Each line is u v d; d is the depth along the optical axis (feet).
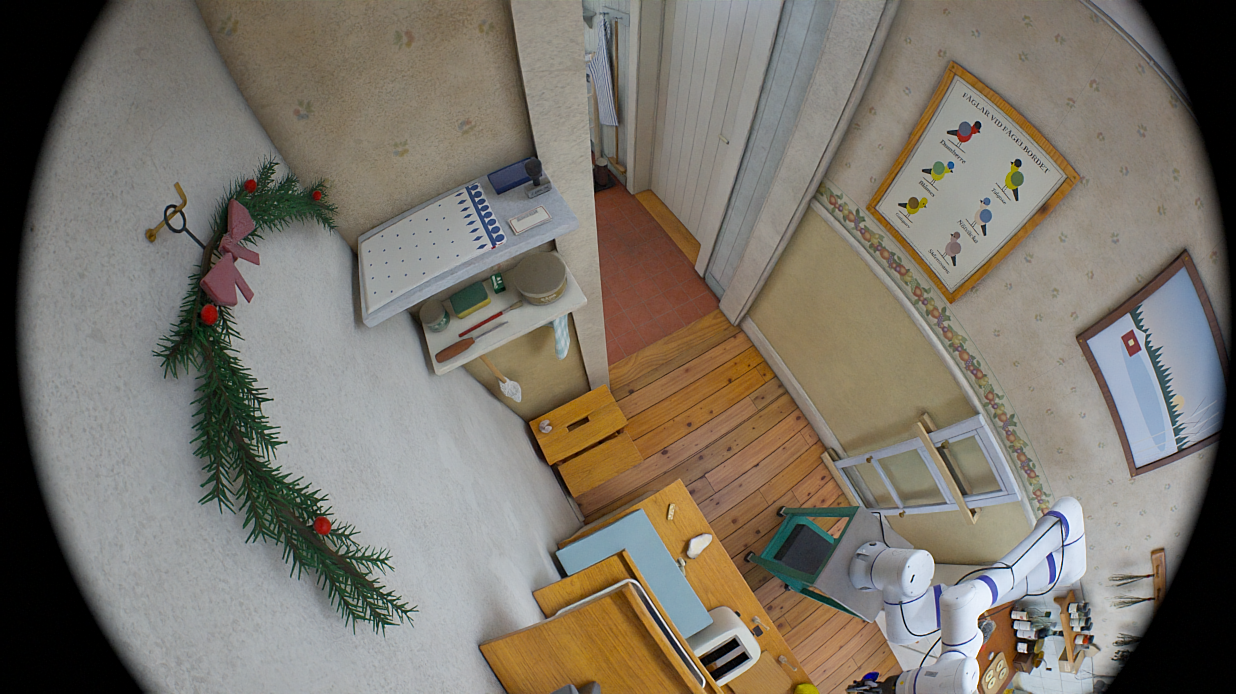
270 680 0.186
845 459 5.520
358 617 0.469
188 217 0.445
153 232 0.302
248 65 0.626
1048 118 1.118
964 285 2.609
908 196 2.893
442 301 2.496
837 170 3.669
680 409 6.648
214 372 0.406
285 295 0.909
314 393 0.905
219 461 0.343
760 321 6.828
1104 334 1.119
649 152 8.441
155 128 0.267
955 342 2.970
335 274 1.380
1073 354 1.503
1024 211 1.699
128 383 0.201
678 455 6.215
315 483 0.708
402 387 1.706
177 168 0.386
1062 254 1.451
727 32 4.371
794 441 6.285
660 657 0.923
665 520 3.194
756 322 6.977
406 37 1.011
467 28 1.129
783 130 4.114
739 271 6.430
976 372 2.761
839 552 3.085
